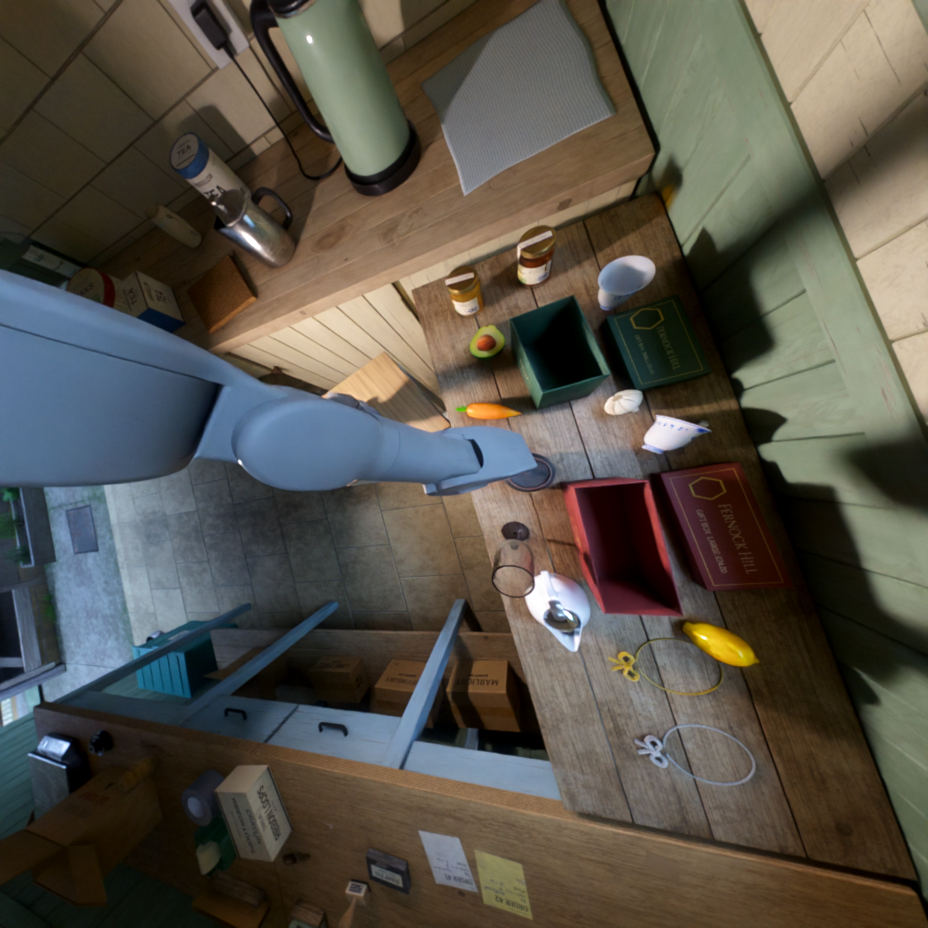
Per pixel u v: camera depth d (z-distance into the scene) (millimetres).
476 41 468
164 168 622
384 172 496
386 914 589
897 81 191
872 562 294
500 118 459
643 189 452
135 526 2253
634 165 408
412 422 609
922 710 290
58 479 68
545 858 486
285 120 576
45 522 2655
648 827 449
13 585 2456
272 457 102
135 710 983
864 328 241
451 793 543
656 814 433
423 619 1475
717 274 368
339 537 1635
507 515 496
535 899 492
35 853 663
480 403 474
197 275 693
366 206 541
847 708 364
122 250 796
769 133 264
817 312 270
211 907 691
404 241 517
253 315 637
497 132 461
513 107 452
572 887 473
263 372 876
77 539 2524
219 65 472
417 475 188
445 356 527
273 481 108
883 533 277
